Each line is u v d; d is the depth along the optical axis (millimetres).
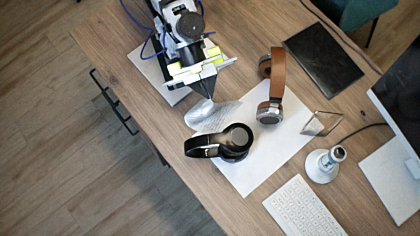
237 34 1198
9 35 2090
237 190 1021
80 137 1857
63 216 1715
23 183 1771
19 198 1743
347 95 1121
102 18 1227
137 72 1152
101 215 1719
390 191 1002
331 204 1004
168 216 1719
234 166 1045
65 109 1913
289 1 1247
